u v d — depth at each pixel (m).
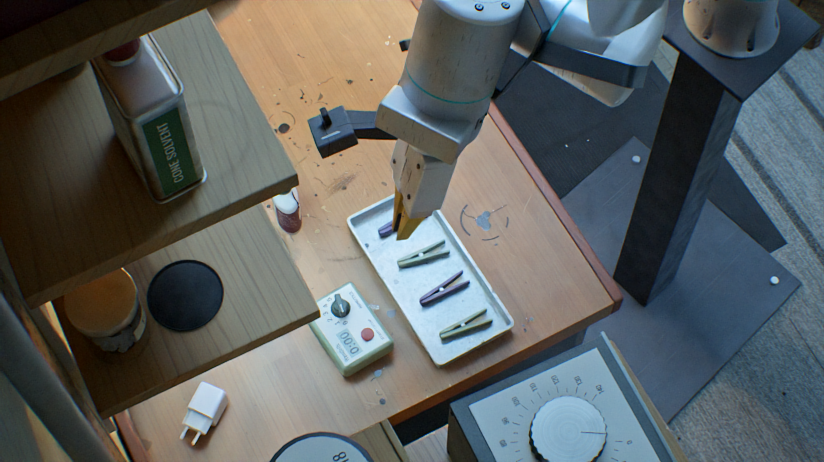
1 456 0.726
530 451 1.237
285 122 1.814
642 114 2.895
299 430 1.588
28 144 1.017
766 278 2.673
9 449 0.770
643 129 2.875
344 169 1.775
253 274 1.248
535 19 1.237
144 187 0.995
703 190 2.291
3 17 0.729
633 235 2.476
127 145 0.967
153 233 0.974
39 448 0.917
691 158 2.126
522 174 1.769
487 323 1.650
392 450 0.888
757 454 2.492
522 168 1.774
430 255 1.692
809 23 1.865
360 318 1.626
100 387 1.189
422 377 1.622
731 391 2.562
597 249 2.711
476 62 1.204
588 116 2.893
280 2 1.924
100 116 1.029
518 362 1.672
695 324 2.622
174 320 1.218
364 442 0.891
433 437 1.410
